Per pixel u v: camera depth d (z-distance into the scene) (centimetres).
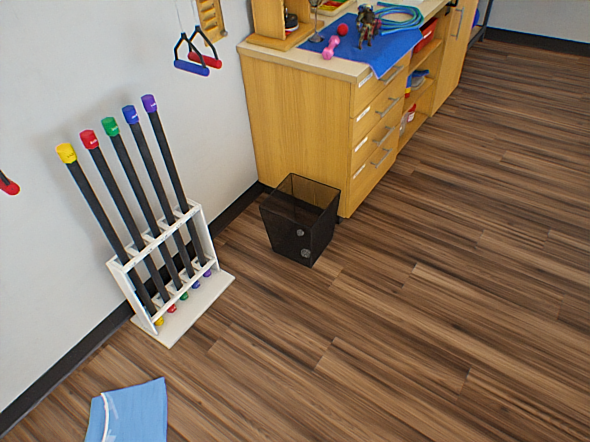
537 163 240.0
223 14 163.9
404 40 170.9
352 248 204.2
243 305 185.1
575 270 187.8
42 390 160.1
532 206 216.7
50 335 153.7
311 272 195.5
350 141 173.4
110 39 129.9
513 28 339.2
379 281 189.8
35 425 154.6
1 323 135.9
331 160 186.5
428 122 275.0
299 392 157.1
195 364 167.2
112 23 128.5
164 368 166.9
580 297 178.2
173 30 147.6
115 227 159.5
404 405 151.6
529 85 299.3
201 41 159.9
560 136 256.1
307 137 186.2
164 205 153.6
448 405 150.8
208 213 204.0
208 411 154.2
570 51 326.5
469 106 285.2
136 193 141.0
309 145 188.7
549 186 226.3
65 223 141.2
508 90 296.4
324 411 151.8
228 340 173.7
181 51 153.9
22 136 119.3
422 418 148.2
